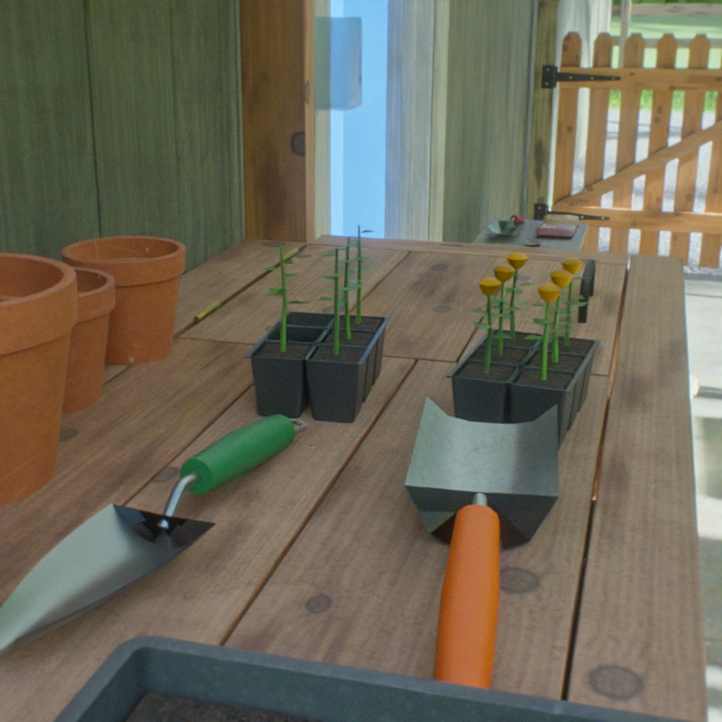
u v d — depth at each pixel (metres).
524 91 4.677
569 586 0.629
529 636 0.580
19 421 0.704
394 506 0.725
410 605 0.608
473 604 0.534
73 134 1.087
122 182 1.197
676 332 1.104
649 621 0.595
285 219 1.484
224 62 1.446
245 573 0.640
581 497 0.741
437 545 0.675
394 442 0.828
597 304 1.201
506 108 4.170
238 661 0.453
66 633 0.579
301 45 1.407
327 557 0.659
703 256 4.846
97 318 0.868
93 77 1.118
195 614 0.598
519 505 0.646
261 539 0.680
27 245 1.024
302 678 0.447
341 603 0.610
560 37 6.070
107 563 0.634
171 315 1.005
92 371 0.883
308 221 1.486
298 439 0.832
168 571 0.642
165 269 0.970
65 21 1.054
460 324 1.124
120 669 0.448
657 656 0.563
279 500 0.732
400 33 2.736
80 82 1.092
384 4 2.676
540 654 0.564
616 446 0.825
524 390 0.799
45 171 1.043
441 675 0.505
